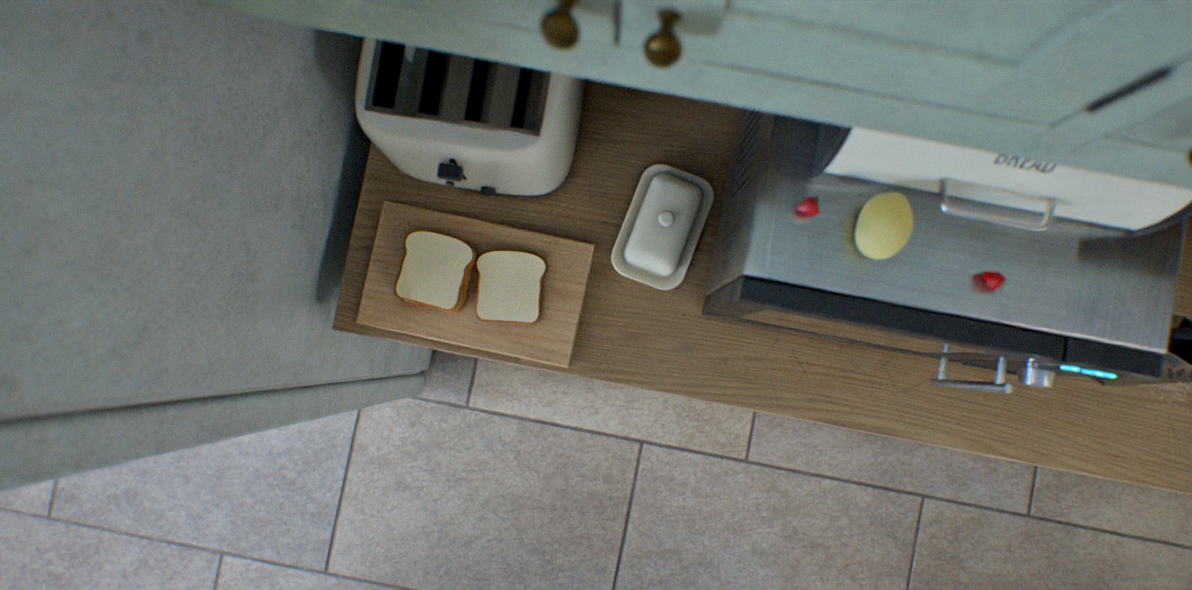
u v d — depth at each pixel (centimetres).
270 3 57.0
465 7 51.0
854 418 103.6
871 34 45.1
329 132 102.2
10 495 195.5
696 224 104.1
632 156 105.6
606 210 105.2
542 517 194.3
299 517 194.7
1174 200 68.2
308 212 100.5
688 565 193.4
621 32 50.2
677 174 104.2
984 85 47.8
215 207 77.6
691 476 194.5
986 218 70.6
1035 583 192.6
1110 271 75.3
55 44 53.1
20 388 56.0
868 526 193.5
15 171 51.8
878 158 70.3
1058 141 54.4
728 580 193.1
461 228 103.3
